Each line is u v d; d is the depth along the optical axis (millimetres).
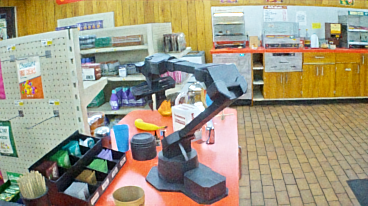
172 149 910
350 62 4353
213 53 4636
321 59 4420
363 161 2610
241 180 2572
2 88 1100
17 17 5469
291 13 5002
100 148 1079
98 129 1156
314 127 3668
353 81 4418
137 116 1640
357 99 4555
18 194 1171
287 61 4510
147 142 1086
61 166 850
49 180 767
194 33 5348
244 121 4109
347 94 4486
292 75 4553
